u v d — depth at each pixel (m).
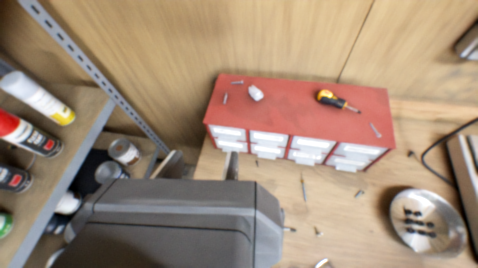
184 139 1.235
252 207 0.107
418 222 0.505
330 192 0.578
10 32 0.728
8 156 0.710
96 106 0.778
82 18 0.608
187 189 0.120
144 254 0.089
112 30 0.624
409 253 0.495
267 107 0.544
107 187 0.124
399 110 0.634
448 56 0.482
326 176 0.599
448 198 0.542
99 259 0.088
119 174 0.996
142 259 0.087
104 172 0.989
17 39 0.753
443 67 0.508
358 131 0.487
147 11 0.544
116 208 0.111
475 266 0.472
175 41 0.610
